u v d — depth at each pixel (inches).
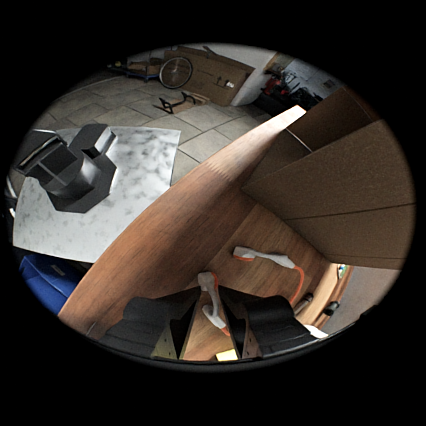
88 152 8.12
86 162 6.90
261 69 29.22
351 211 2.82
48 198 7.16
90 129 7.81
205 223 4.89
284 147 7.80
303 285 6.03
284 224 6.22
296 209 4.58
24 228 5.36
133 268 3.69
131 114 38.02
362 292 7.01
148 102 41.87
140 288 3.55
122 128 10.99
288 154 7.71
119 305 3.05
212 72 35.04
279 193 4.34
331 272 7.47
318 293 6.53
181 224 4.59
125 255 3.71
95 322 2.32
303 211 4.42
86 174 7.21
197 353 3.06
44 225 6.59
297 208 4.49
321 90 88.02
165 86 47.32
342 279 8.36
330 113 5.24
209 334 3.67
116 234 9.22
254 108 68.38
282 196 4.39
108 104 34.87
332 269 7.58
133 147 11.10
